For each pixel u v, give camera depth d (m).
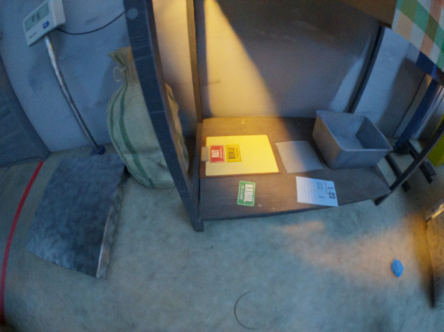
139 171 0.642
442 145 0.790
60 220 0.529
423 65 0.459
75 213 0.565
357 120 0.778
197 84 0.726
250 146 0.760
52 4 0.206
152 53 0.177
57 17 0.270
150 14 0.145
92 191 0.646
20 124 0.587
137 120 0.487
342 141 0.814
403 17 0.097
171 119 0.280
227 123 0.874
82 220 0.550
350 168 0.696
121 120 0.477
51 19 0.252
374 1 0.215
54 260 0.408
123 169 0.737
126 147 0.545
